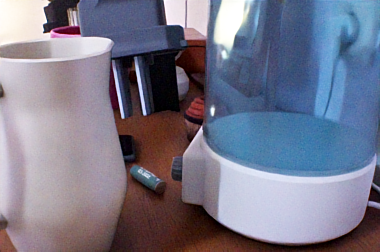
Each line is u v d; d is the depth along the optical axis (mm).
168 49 426
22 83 265
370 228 393
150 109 446
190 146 407
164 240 373
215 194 378
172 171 416
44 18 2208
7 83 268
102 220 310
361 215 375
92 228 306
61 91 272
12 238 311
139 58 435
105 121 304
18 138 277
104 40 339
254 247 366
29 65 260
